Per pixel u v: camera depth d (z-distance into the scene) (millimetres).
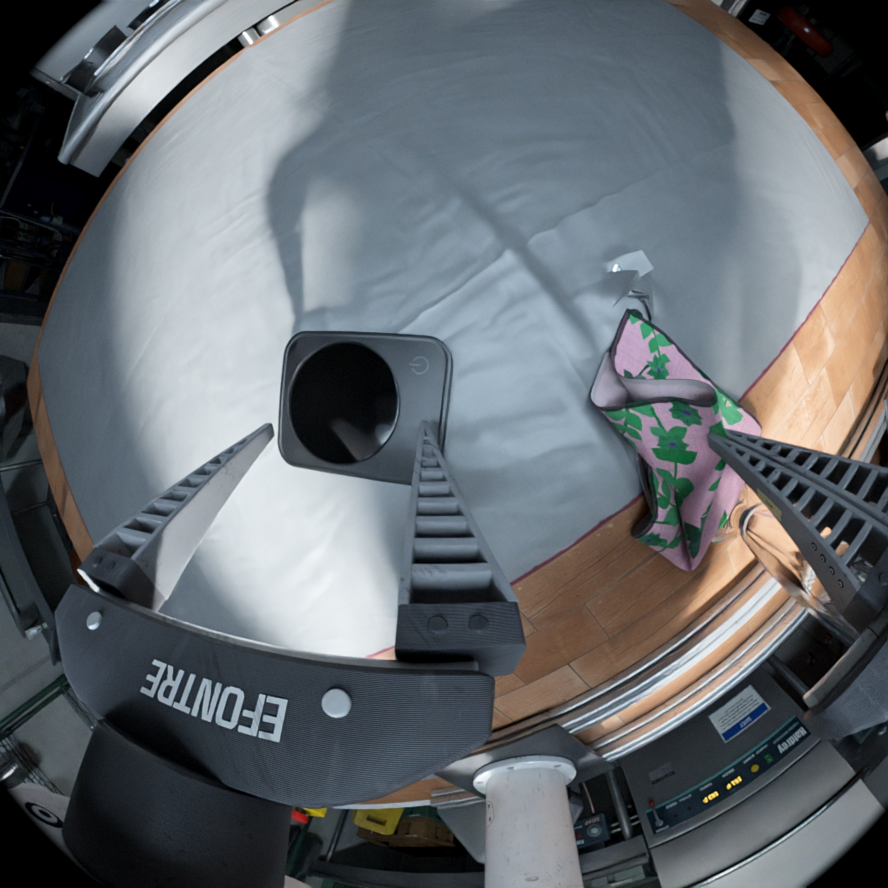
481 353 217
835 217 147
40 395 275
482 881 402
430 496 118
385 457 212
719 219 181
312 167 202
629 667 244
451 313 214
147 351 237
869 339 167
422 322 217
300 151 199
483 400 221
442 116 188
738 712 545
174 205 212
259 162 202
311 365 210
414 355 202
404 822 828
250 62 172
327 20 156
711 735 549
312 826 797
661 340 196
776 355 193
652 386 161
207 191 209
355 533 242
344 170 201
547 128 183
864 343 170
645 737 227
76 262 231
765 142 147
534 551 233
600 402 208
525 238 202
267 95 184
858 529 51
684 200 183
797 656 783
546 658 248
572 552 232
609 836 429
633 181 185
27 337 504
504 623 64
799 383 194
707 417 134
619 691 225
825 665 596
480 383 220
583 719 224
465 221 200
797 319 184
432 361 202
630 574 231
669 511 194
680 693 245
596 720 224
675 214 186
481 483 229
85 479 275
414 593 83
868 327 165
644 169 182
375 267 213
